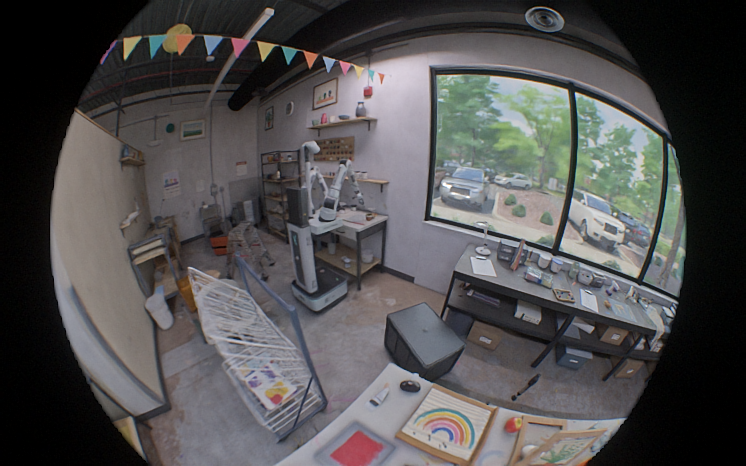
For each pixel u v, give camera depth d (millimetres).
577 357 847
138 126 1618
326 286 2151
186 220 3375
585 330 883
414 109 1939
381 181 2414
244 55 2151
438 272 2382
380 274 2872
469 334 1639
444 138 23036
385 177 2468
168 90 1922
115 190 833
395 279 2755
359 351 1626
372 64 1999
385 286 2602
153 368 674
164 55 882
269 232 4193
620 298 664
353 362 1505
